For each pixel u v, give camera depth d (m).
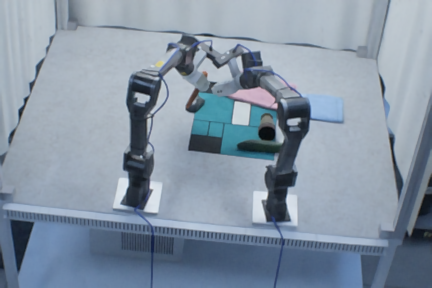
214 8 3.315
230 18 3.333
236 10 3.314
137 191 2.530
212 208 2.609
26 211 2.544
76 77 3.103
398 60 2.976
